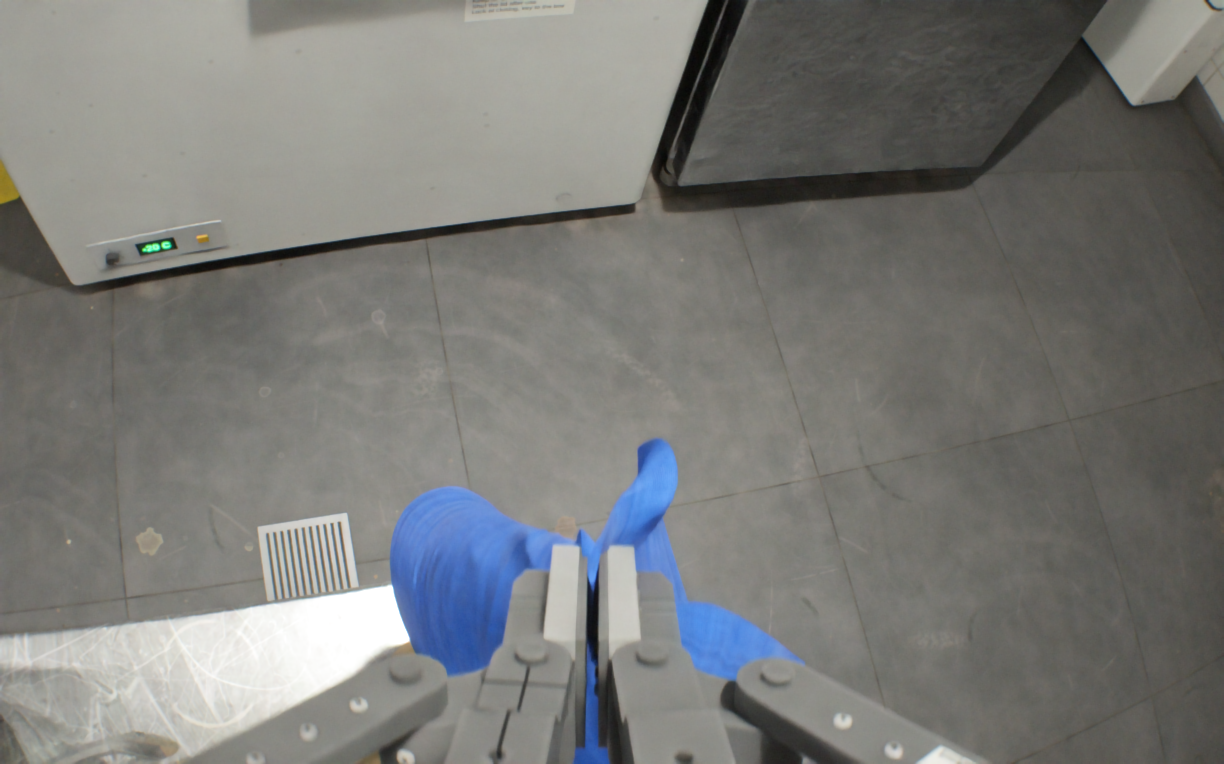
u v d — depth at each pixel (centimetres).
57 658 50.3
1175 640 162.6
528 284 167.7
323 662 54.0
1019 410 176.2
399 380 156.3
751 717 12.8
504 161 150.0
